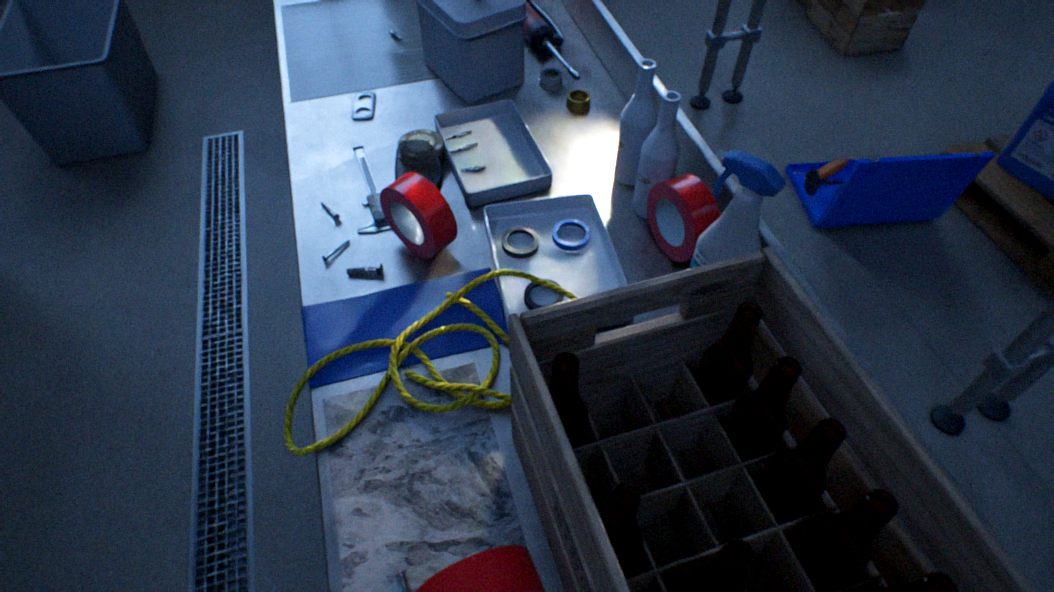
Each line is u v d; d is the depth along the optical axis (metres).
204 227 2.392
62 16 2.735
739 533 0.776
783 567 0.692
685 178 1.003
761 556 0.735
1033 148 2.225
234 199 2.500
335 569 0.763
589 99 1.311
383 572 0.760
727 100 2.852
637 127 1.080
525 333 0.667
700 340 0.795
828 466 0.693
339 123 1.303
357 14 1.573
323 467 0.843
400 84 1.386
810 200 2.460
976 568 0.530
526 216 1.126
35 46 2.701
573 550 0.627
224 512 1.834
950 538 0.549
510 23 1.257
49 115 2.447
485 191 1.127
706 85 2.757
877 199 2.225
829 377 0.655
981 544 0.519
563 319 0.669
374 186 1.179
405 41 1.494
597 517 0.528
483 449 0.857
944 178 2.156
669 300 0.705
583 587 0.622
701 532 0.701
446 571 0.639
